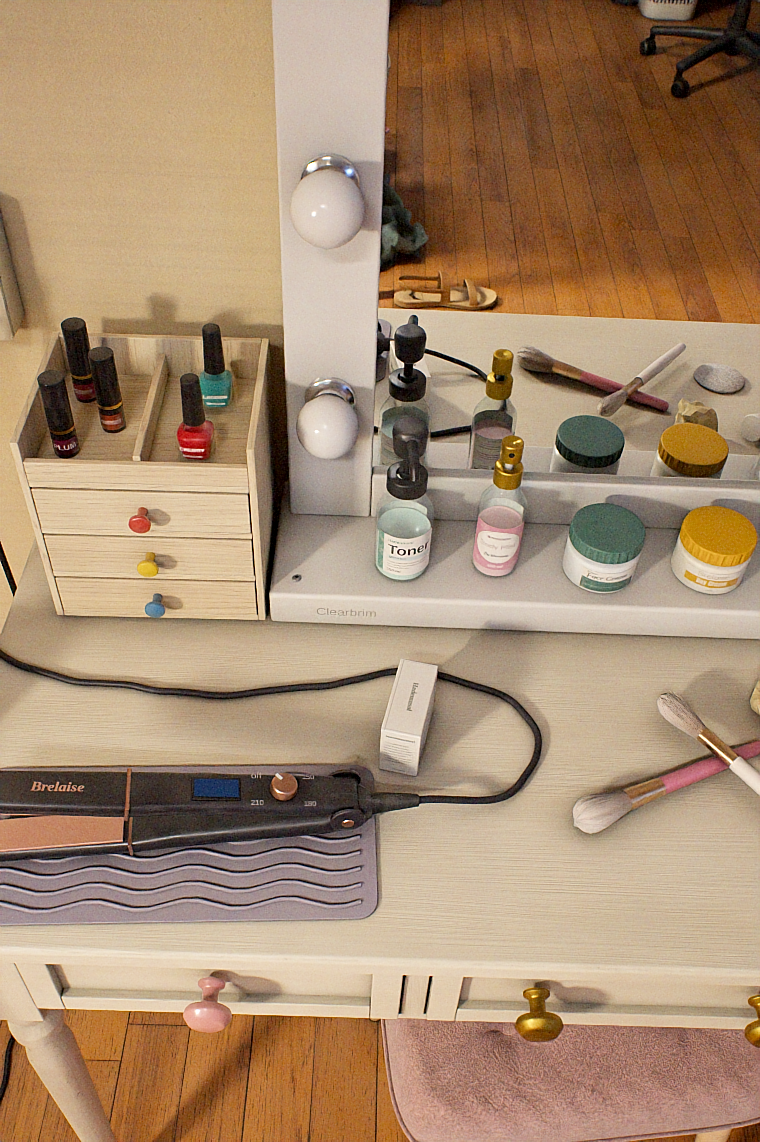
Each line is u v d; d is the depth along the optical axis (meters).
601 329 0.808
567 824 0.775
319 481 0.912
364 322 0.797
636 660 0.887
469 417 0.870
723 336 0.811
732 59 0.664
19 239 0.847
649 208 0.737
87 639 0.879
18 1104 1.322
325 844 0.753
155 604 0.855
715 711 0.853
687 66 0.668
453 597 0.879
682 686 0.869
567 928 0.719
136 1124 1.311
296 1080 1.355
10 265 0.858
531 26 0.652
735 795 0.798
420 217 0.744
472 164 0.716
